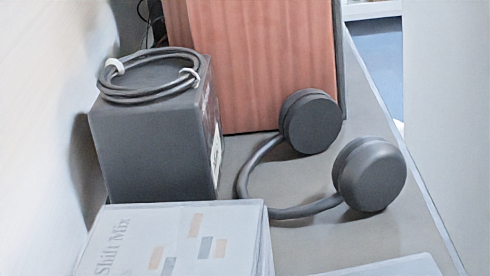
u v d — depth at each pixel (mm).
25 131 519
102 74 626
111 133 591
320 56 706
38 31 576
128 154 602
